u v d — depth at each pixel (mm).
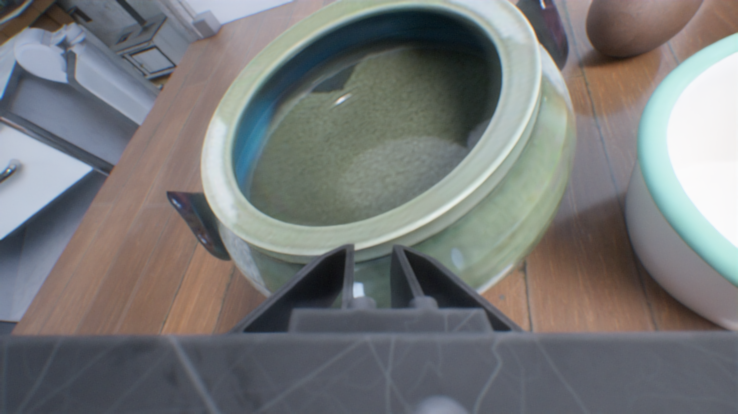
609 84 211
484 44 220
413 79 256
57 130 507
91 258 317
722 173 162
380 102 263
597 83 215
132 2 1222
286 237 133
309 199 237
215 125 194
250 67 214
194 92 419
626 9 179
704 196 159
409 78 258
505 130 121
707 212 156
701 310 122
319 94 278
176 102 423
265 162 256
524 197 126
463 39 231
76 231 352
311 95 277
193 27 482
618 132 193
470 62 230
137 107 598
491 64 219
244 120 231
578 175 189
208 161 178
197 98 408
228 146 186
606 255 163
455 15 178
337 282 94
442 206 111
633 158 183
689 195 162
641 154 111
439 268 81
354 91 273
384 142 239
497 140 120
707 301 112
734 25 201
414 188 210
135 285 275
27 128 449
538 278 169
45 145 475
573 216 178
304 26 219
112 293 281
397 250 90
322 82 278
